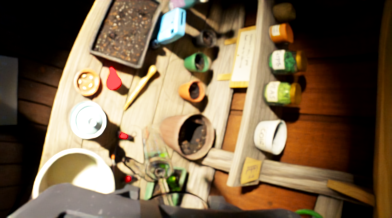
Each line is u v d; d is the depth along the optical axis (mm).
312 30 667
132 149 709
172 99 823
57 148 517
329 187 420
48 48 1100
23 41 1006
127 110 693
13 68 975
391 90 294
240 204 703
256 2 923
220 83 894
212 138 770
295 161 609
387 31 320
